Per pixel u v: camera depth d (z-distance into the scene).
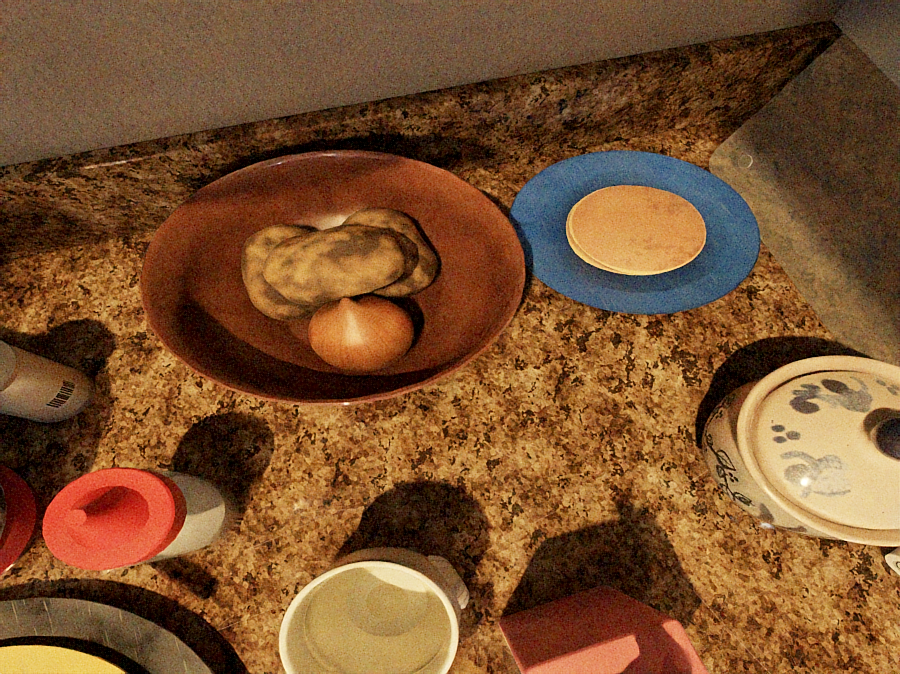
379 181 0.441
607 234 0.467
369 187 0.449
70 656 0.346
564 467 0.421
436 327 0.445
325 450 0.423
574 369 0.451
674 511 0.410
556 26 0.405
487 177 0.524
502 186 0.520
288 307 0.418
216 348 0.407
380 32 0.372
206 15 0.329
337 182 0.444
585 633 0.288
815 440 0.333
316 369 0.428
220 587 0.386
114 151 0.406
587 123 0.501
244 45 0.355
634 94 0.477
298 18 0.346
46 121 0.373
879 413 0.336
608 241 0.464
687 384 0.448
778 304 0.477
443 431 0.430
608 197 0.481
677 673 0.259
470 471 0.419
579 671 0.260
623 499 0.413
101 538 0.286
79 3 0.305
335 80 0.402
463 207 0.427
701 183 0.504
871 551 0.402
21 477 0.406
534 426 0.433
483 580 0.390
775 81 0.511
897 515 0.323
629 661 0.261
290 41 0.361
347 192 0.454
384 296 0.434
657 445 0.429
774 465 0.337
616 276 0.475
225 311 0.435
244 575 0.389
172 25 0.330
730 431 0.366
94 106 0.371
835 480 0.325
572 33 0.415
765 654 0.375
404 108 0.426
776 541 0.403
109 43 0.331
